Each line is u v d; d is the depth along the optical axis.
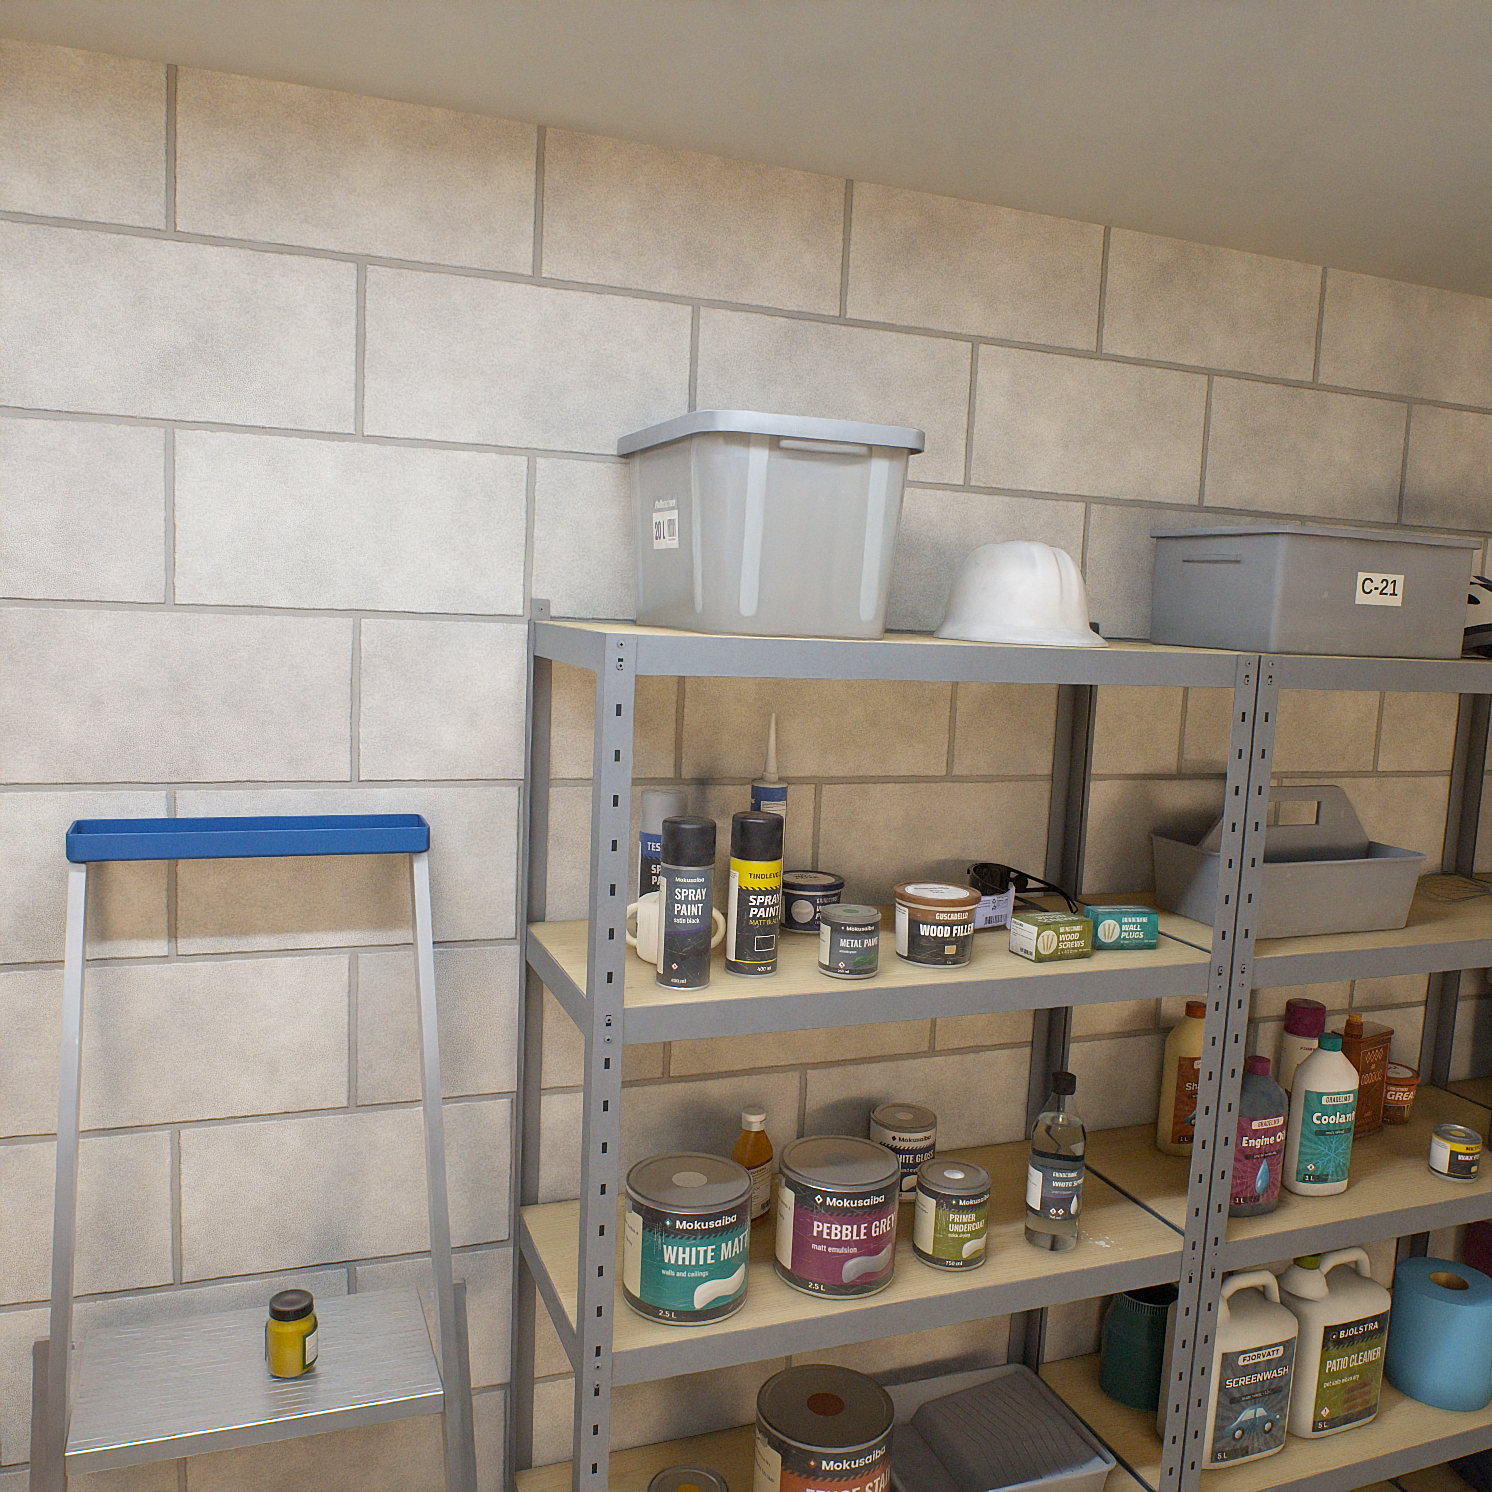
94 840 1.522
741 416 1.429
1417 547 1.893
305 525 1.658
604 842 1.433
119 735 1.609
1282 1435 2.028
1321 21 1.292
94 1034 1.641
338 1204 1.782
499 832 1.799
